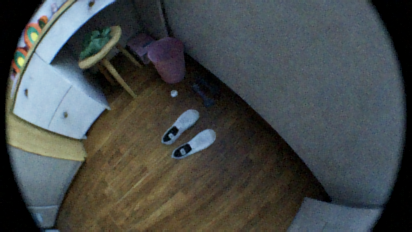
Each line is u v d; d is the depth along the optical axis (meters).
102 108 0.665
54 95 0.286
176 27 0.629
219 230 0.533
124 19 0.650
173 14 0.539
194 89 0.753
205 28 0.482
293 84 0.359
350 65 0.139
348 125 0.224
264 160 0.669
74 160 0.477
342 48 0.136
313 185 0.594
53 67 0.223
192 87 0.758
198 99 0.783
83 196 0.525
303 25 0.191
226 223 0.550
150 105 0.768
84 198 0.520
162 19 0.572
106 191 0.574
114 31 0.436
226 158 0.675
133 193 0.592
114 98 0.785
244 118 0.748
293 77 0.340
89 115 0.591
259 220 0.547
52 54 0.177
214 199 0.601
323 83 0.252
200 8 0.396
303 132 0.459
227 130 0.725
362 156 0.181
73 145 0.538
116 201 0.560
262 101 0.574
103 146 0.673
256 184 0.625
